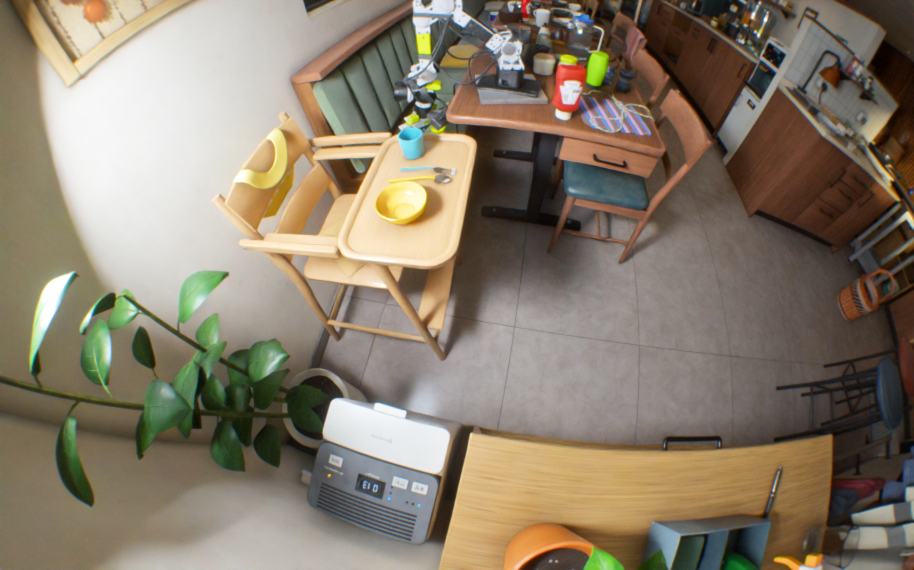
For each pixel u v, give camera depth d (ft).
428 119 3.108
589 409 3.377
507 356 3.813
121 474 0.717
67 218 0.683
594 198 3.181
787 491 0.709
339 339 4.031
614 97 2.697
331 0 2.658
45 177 0.482
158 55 0.923
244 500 1.308
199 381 1.232
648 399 3.327
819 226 3.677
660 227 4.642
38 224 0.495
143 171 1.159
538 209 4.406
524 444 1.122
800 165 2.949
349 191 3.824
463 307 4.189
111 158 0.894
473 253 4.604
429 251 1.808
